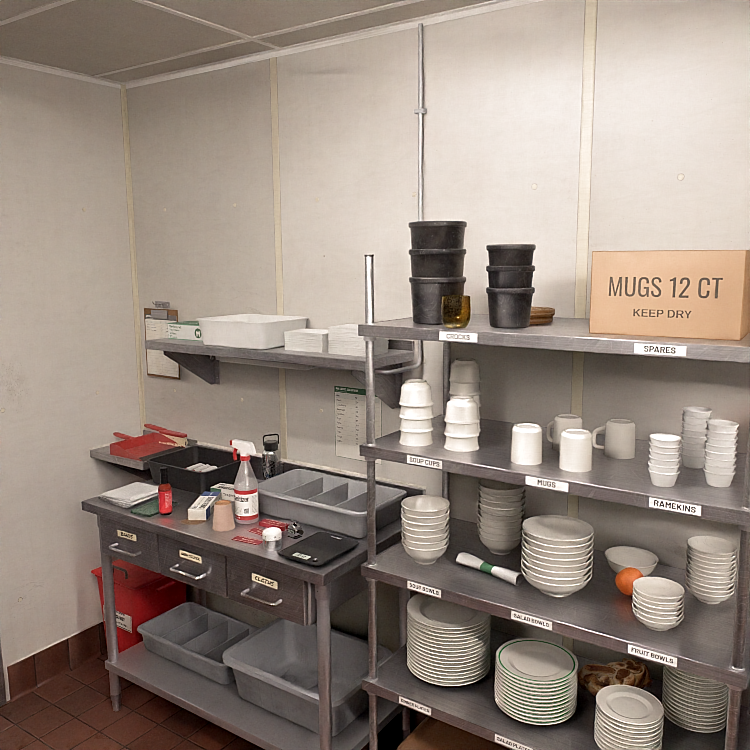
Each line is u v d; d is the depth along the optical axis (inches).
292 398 115.06
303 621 87.97
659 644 67.35
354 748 94.77
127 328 132.53
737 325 63.21
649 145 80.11
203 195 120.19
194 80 117.84
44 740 109.54
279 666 112.60
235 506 100.79
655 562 80.19
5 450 115.48
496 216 91.42
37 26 95.63
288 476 110.99
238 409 122.31
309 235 108.73
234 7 88.90
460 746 92.26
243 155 114.03
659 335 66.81
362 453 82.59
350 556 89.46
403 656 92.24
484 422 93.38
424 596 91.40
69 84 119.31
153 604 126.07
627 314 68.01
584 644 92.46
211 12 90.67
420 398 81.33
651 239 81.31
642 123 80.21
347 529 95.41
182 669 112.75
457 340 73.70
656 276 66.15
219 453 123.93
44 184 117.18
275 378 116.56
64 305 121.83
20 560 119.10
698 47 76.10
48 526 122.76
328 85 103.16
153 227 128.27
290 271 111.77
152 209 127.78
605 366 86.16
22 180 114.14
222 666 106.69
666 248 80.54
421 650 85.81
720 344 60.88
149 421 136.22
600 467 73.33
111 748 107.66
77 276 123.37
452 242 78.54
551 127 85.98
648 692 76.22
